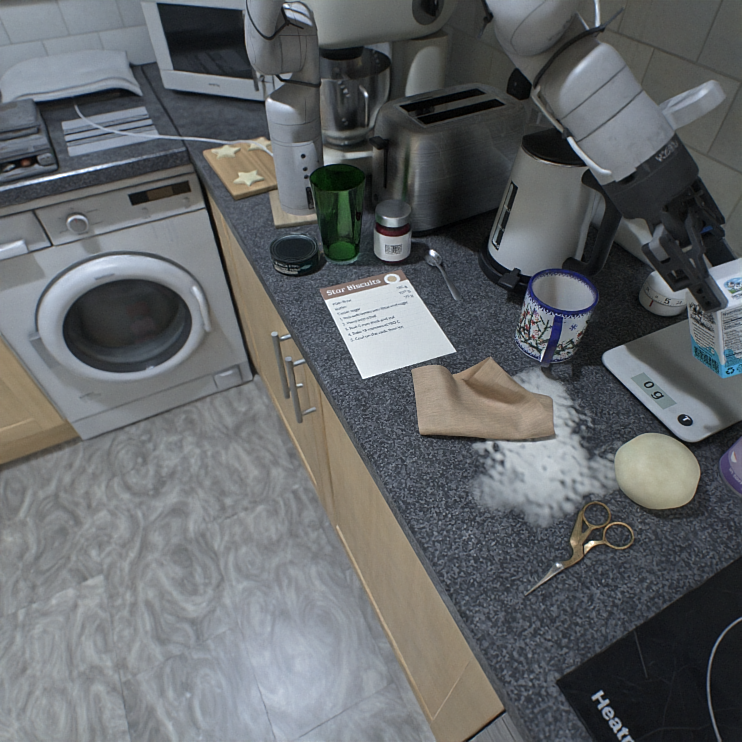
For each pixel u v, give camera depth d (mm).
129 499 1596
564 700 470
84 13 1411
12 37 1375
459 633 639
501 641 503
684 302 787
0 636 1336
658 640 497
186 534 1522
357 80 966
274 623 1359
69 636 1337
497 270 864
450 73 1202
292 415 1360
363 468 806
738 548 563
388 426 672
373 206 1006
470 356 754
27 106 1205
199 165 1140
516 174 760
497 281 854
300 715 1223
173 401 1791
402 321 803
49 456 1699
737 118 686
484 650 499
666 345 744
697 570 548
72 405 1600
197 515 1561
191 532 1526
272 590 1415
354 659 1303
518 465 633
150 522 1546
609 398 702
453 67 1185
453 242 943
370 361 747
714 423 653
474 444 654
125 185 1229
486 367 662
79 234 1255
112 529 1532
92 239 1282
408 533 595
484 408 674
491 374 662
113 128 1262
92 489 1619
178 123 1281
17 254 1195
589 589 535
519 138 908
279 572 1448
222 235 1335
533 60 495
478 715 676
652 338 753
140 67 1563
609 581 540
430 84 1080
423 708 1066
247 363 1831
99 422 1701
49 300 1302
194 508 1577
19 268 1248
